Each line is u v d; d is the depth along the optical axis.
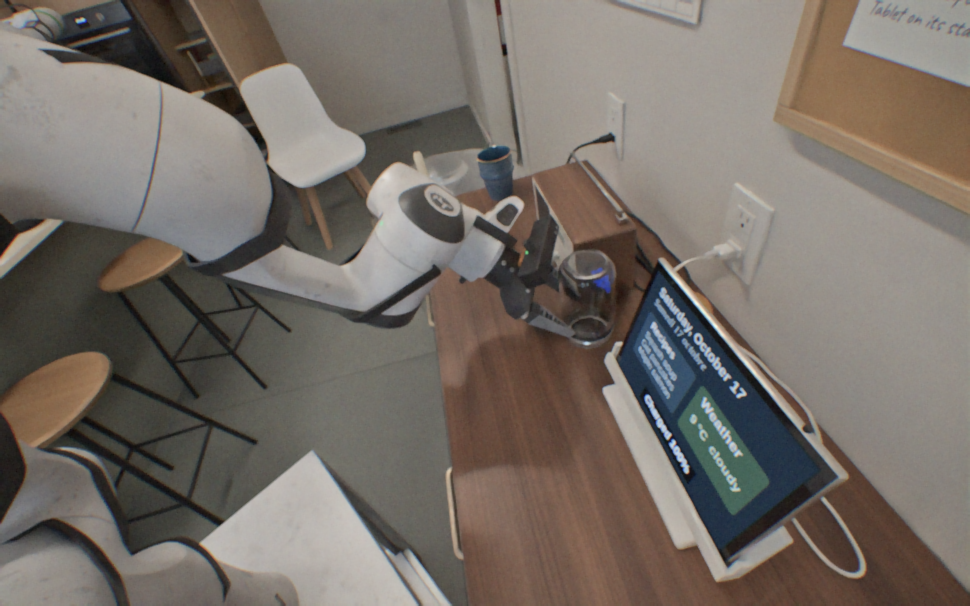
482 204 0.988
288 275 0.407
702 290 0.668
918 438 0.371
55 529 0.354
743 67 0.457
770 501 0.328
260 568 0.664
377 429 1.572
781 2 0.389
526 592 0.424
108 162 0.251
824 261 0.420
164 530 1.455
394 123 3.954
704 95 0.534
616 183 0.902
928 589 0.365
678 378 0.433
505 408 0.581
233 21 2.699
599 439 0.522
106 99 0.248
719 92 0.505
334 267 0.480
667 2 0.547
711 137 0.543
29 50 0.233
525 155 1.772
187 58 3.119
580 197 0.677
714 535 0.394
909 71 0.290
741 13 0.439
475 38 2.392
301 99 2.482
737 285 0.573
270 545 0.687
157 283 1.969
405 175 0.520
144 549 0.495
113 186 0.258
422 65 3.683
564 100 1.103
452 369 0.650
